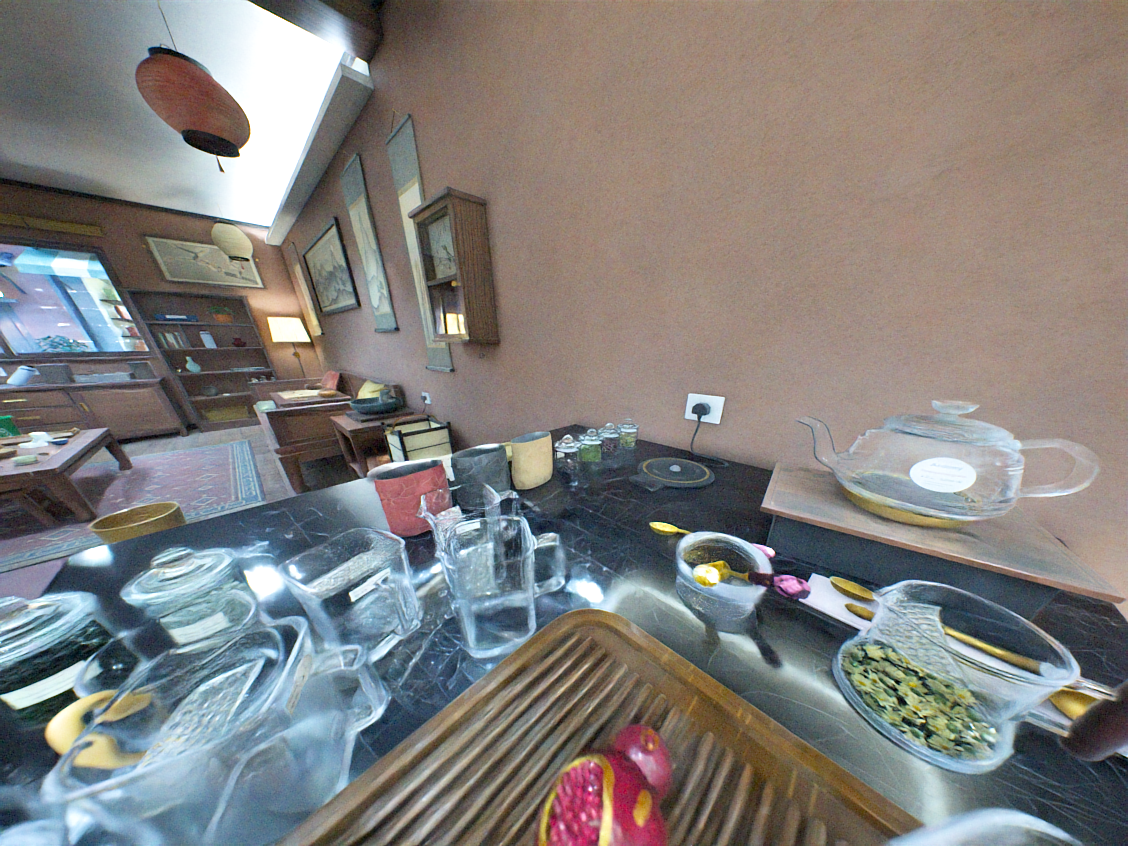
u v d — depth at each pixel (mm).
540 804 174
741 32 540
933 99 434
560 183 870
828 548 404
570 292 964
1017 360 454
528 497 600
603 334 930
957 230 454
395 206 1521
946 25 410
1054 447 456
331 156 1818
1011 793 208
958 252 459
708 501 584
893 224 492
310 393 2574
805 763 188
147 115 1733
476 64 936
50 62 1403
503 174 998
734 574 343
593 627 285
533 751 197
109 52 1355
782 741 198
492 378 1414
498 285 1184
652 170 702
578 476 693
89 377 2750
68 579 395
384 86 1279
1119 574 452
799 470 530
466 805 176
